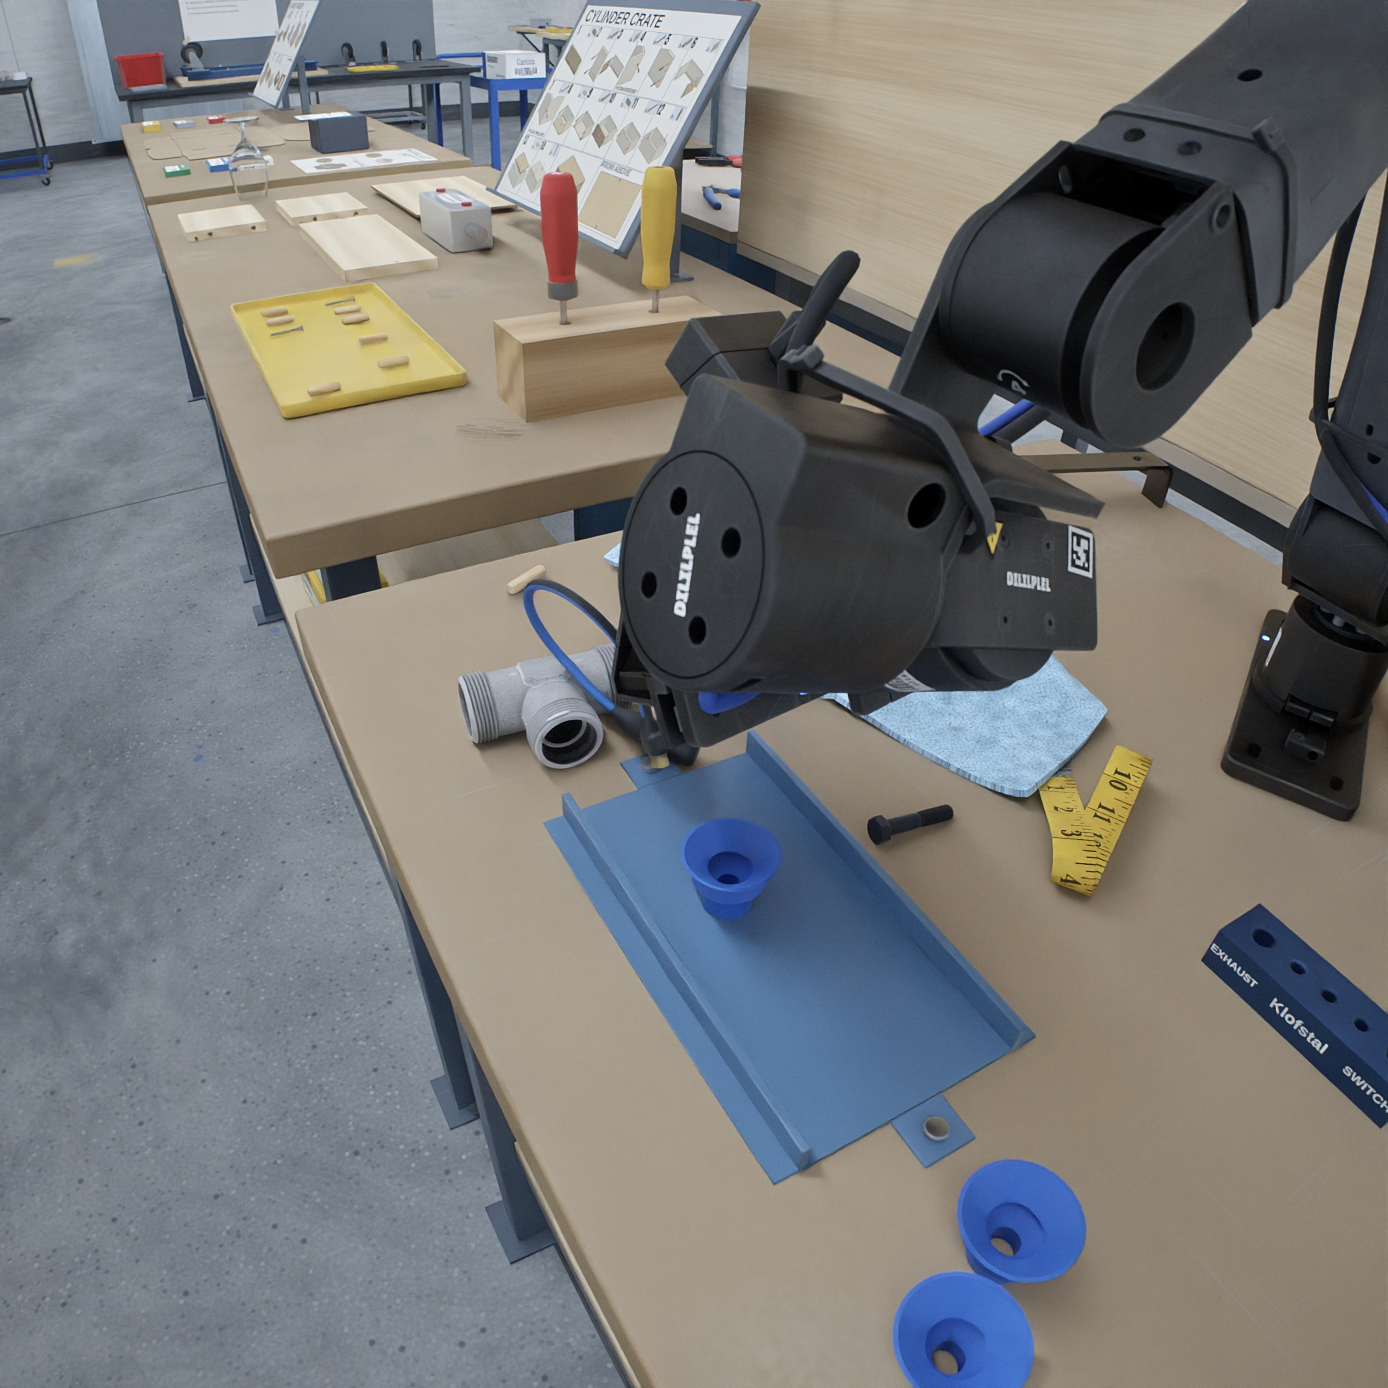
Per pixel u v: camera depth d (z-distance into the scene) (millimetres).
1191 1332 289
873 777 497
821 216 1129
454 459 763
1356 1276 301
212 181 1751
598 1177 330
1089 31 743
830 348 1009
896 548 232
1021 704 537
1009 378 258
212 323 1034
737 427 217
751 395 220
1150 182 266
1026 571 273
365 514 689
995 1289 275
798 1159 329
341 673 545
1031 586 275
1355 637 503
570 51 1298
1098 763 513
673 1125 347
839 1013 385
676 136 1061
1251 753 519
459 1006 395
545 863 443
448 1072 1186
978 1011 387
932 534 237
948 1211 324
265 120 2510
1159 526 733
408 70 3828
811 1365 283
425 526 717
